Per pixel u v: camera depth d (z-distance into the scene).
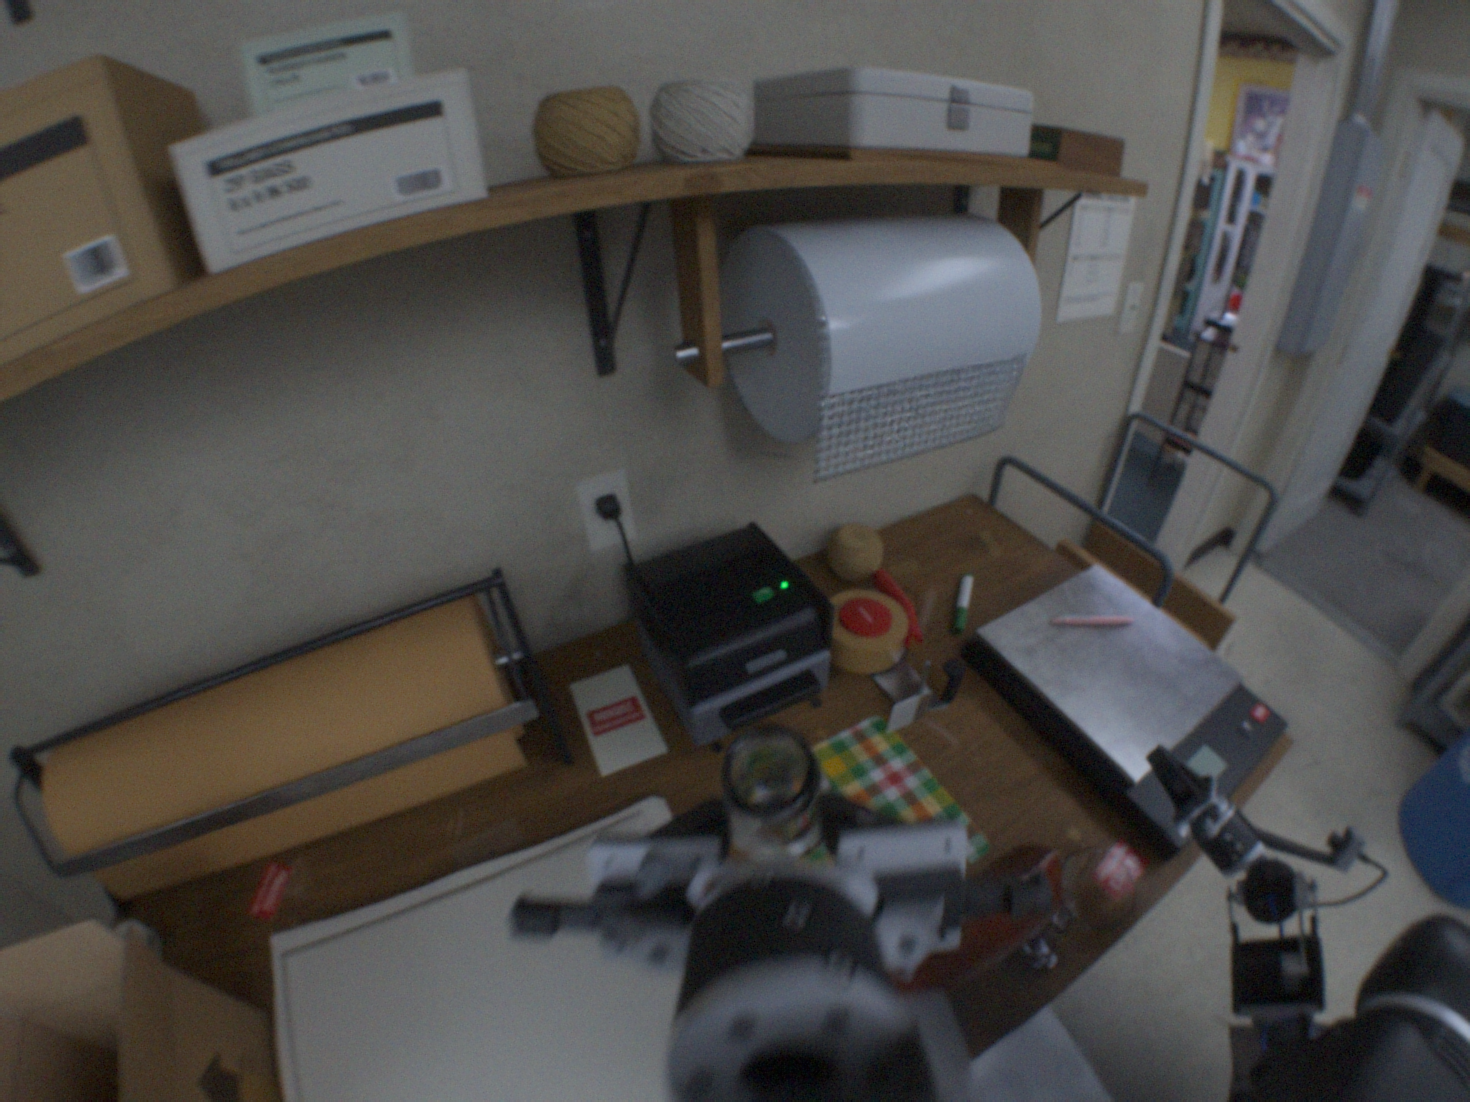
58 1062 0.313
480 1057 0.450
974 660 0.819
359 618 0.749
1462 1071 0.151
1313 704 1.660
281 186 0.296
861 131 0.454
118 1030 0.376
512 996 0.499
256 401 0.545
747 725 0.720
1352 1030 0.205
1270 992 0.365
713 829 0.233
